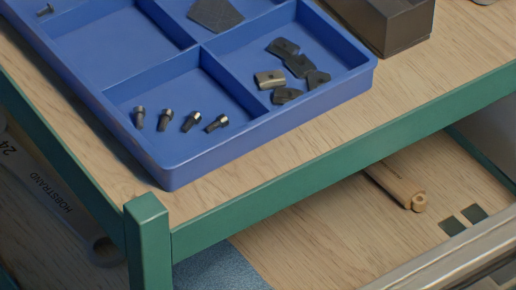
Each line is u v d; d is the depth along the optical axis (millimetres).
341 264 1467
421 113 1156
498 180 1549
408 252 1479
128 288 1443
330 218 1510
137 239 1048
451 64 1198
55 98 1165
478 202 1528
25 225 1500
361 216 1512
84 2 1207
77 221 1493
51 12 1233
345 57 1187
